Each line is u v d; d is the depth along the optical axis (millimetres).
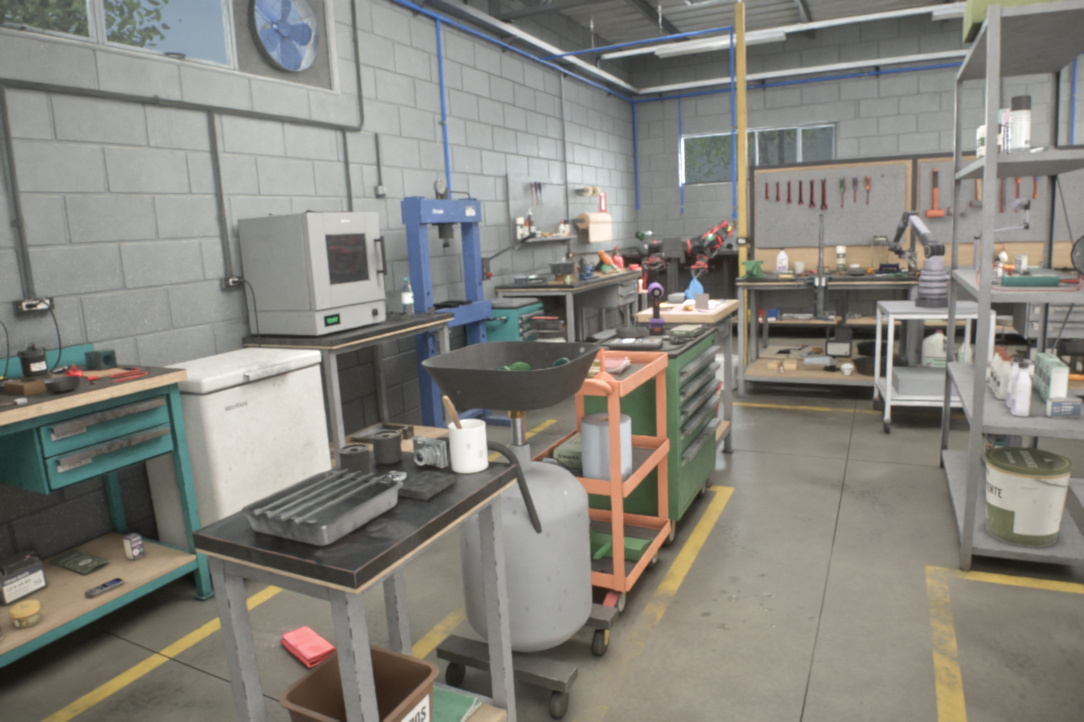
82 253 2662
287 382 2869
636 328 3210
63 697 2000
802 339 7553
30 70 2443
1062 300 2189
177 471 2498
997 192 4674
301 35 3720
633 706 1887
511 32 5413
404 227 4512
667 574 2613
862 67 7164
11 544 2449
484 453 1516
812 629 2192
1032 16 2106
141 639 2315
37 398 2051
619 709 1878
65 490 2630
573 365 1787
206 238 3184
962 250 4860
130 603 2564
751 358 5625
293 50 3658
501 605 1587
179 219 3048
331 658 1463
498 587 1572
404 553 1188
